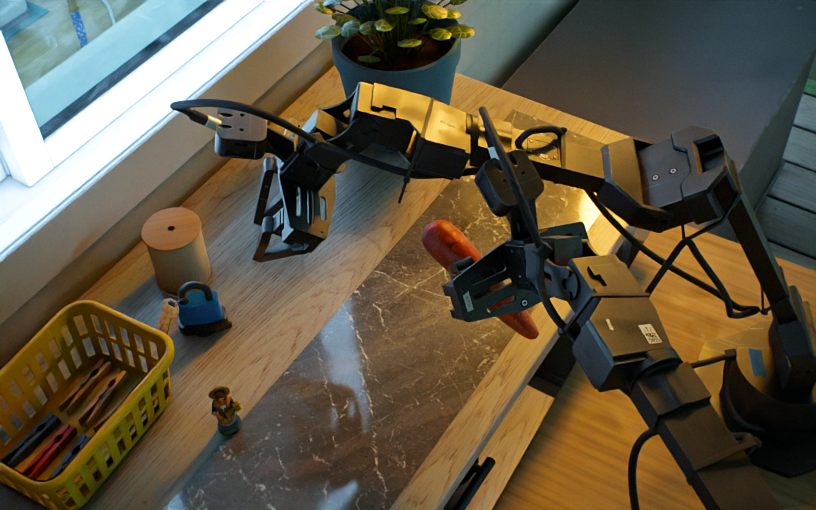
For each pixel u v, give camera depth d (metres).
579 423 1.253
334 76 1.516
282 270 1.258
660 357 0.764
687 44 2.102
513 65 2.195
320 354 1.168
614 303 0.800
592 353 0.777
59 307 1.235
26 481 0.966
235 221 1.318
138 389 1.034
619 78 2.034
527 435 1.809
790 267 1.412
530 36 2.203
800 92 2.372
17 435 1.095
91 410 1.115
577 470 1.209
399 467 1.065
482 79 2.073
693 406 0.751
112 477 1.069
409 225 1.303
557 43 2.118
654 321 0.796
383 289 1.231
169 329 1.201
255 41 1.379
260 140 0.947
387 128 0.944
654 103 1.978
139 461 1.081
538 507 1.178
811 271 1.406
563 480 1.200
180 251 1.180
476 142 0.958
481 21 1.962
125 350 1.135
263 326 1.199
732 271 1.411
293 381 1.143
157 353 1.102
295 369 1.154
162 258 1.186
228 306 1.222
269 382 1.145
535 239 0.846
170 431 1.105
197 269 1.216
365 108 0.935
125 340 1.192
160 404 1.103
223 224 1.315
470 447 1.080
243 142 0.948
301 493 1.048
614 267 0.832
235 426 1.094
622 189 0.968
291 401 1.125
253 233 1.302
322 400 1.125
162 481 1.064
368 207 1.328
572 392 1.284
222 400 1.064
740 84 2.009
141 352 1.119
